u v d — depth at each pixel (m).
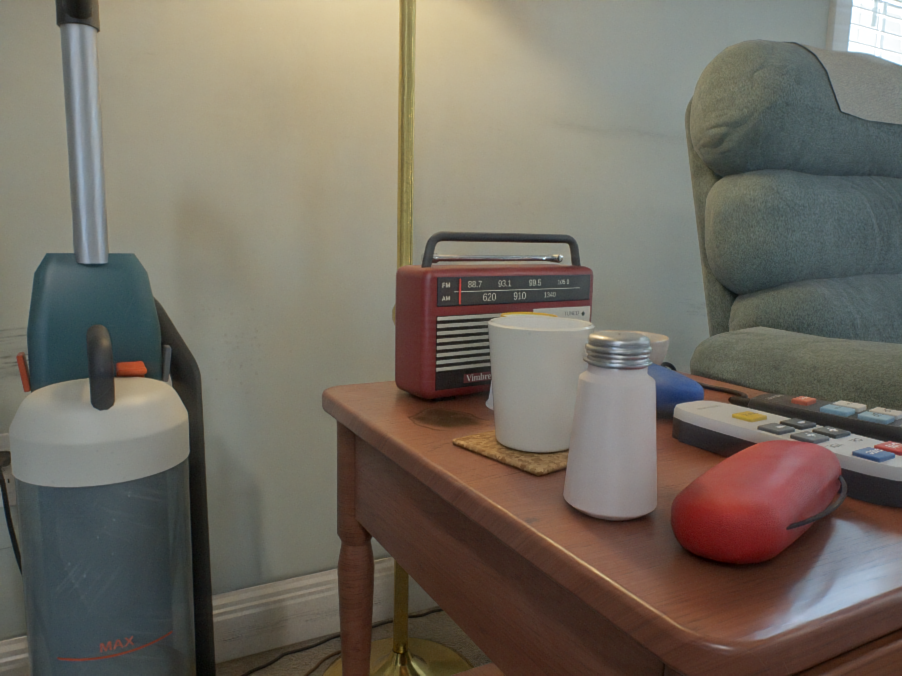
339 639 1.317
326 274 1.241
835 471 0.418
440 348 0.676
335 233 1.238
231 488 1.215
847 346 0.815
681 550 0.374
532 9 1.361
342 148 1.221
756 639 0.292
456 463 0.508
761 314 1.023
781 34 1.700
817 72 1.043
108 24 1.027
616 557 0.364
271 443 1.238
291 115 1.171
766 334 0.906
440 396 0.690
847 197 1.082
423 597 1.423
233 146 1.135
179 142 1.096
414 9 1.003
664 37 1.528
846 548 0.381
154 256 1.102
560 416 0.512
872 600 0.327
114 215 1.067
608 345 0.400
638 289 1.599
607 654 0.380
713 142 1.048
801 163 1.045
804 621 0.306
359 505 0.723
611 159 1.507
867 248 1.095
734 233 1.036
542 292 0.742
